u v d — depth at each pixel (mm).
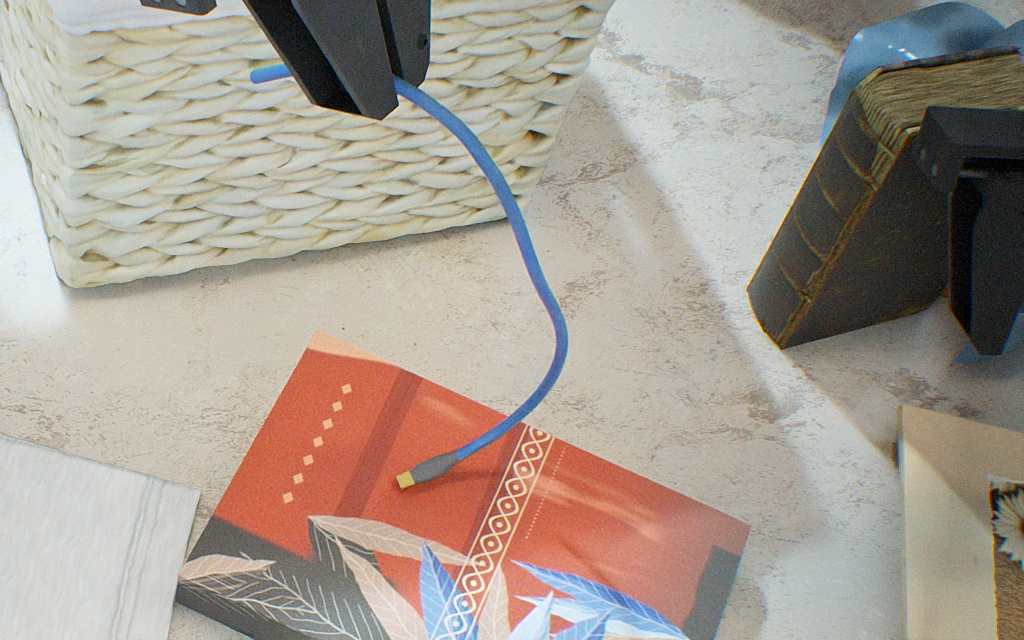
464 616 656
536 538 680
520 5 664
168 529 691
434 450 700
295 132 701
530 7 673
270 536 668
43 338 746
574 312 782
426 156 739
